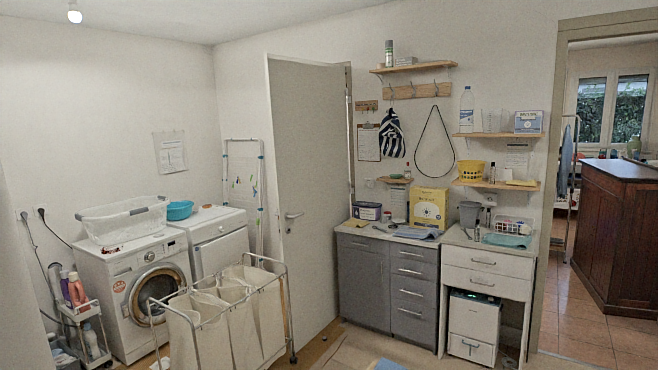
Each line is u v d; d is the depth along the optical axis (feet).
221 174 12.140
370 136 8.696
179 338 5.966
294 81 7.095
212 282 9.311
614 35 5.696
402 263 7.571
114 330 7.616
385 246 7.726
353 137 9.008
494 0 6.584
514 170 7.025
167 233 8.455
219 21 8.556
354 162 9.153
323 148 8.148
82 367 7.760
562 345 7.709
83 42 8.225
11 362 3.954
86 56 8.309
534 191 6.896
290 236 7.423
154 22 8.283
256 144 11.081
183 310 5.970
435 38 7.351
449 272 6.913
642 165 9.227
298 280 7.789
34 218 7.695
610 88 15.202
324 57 8.994
